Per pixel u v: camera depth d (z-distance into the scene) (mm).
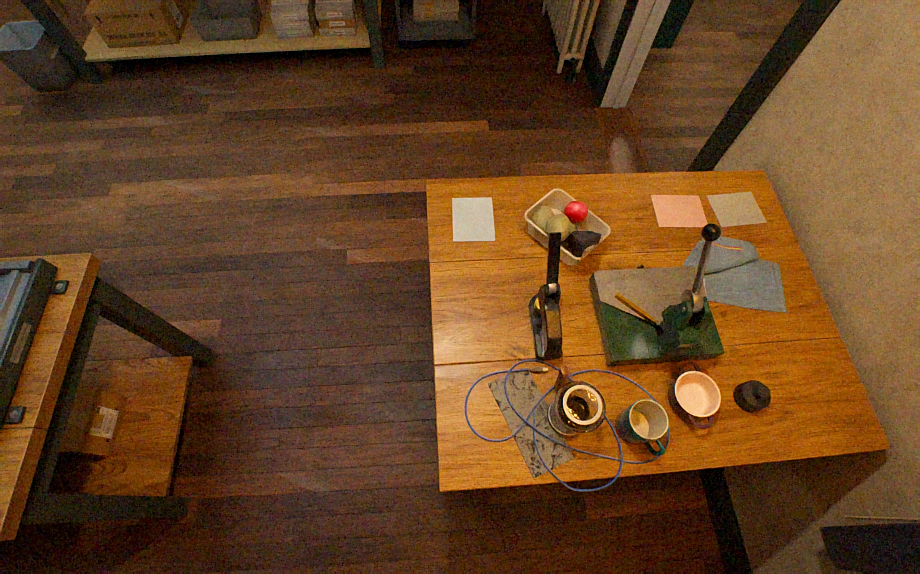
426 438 1760
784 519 1295
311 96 2596
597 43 2573
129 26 2426
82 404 1468
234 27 2497
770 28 3033
